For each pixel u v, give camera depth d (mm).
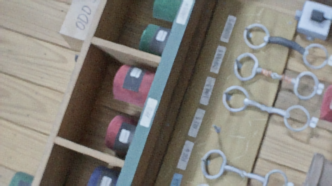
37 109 1777
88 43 1546
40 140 1757
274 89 1689
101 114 1752
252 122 1678
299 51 1682
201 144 1682
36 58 1809
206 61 1727
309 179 1371
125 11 1766
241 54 1719
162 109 1630
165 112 1690
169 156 1685
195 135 1688
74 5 1653
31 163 1746
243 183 1647
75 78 1531
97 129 1744
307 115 1649
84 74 1581
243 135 1674
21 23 1838
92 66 1627
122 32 1794
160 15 1696
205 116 1696
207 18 1749
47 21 1829
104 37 1649
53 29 1821
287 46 1691
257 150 1681
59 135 1534
